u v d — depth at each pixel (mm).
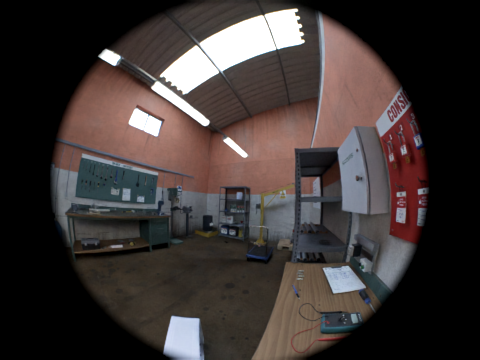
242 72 2776
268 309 939
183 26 1065
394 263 167
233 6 785
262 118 4616
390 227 255
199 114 1889
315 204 2504
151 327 418
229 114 4620
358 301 207
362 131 404
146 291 914
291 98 3918
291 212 3662
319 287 421
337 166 1094
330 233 1143
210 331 588
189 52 1854
